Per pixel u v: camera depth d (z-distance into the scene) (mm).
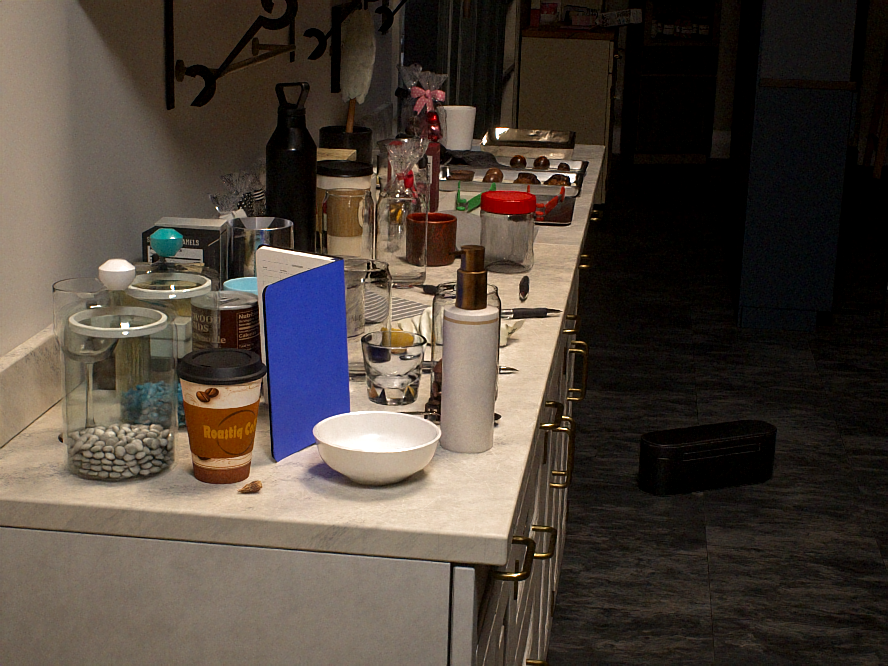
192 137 2264
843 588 3553
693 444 4073
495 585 1664
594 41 7485
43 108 1702
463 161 3422
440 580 1425
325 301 1615
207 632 1469
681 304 6121
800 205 5657
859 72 9341
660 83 9401
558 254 2578
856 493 4147
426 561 1423
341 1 3269
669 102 9445
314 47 3037
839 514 3996
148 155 2070
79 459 1509
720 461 4125
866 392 5043
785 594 3512
